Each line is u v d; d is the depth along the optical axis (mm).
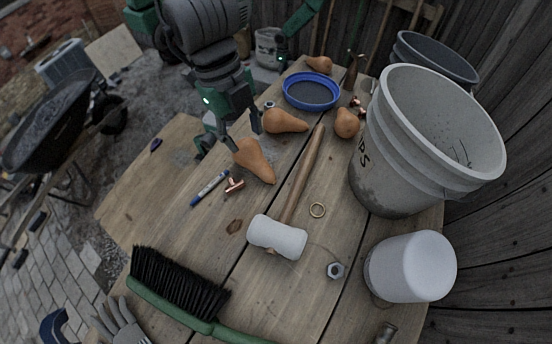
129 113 1647
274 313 286
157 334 241
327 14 1286
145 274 264
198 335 253
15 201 979
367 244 356
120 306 236
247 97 248
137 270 258
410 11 892
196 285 251
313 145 434
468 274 274
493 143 223
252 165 395
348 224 378
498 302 170
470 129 280
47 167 739
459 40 633
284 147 474
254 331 266
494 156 212
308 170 403
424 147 191
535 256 142
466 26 568
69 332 587
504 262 200
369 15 1143
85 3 1955
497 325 146
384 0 922
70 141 888
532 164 203
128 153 1384
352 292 307
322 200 405
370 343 252
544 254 127
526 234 176
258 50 1498
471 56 516
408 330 259
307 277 322
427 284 185
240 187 402
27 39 1313
